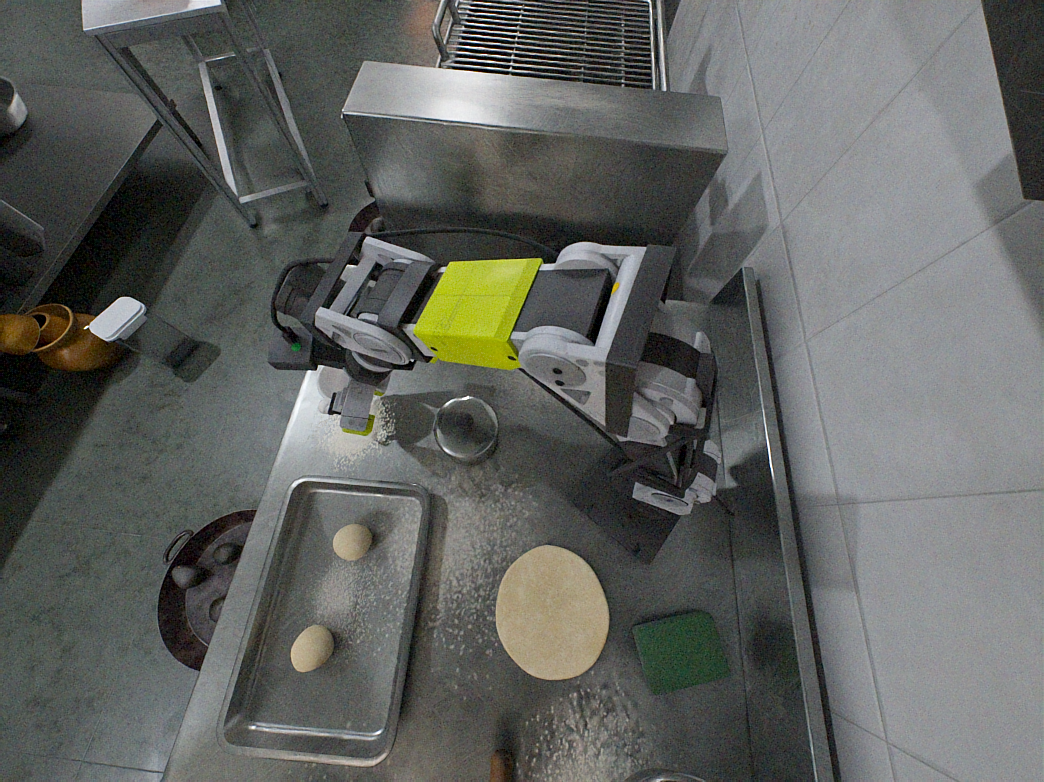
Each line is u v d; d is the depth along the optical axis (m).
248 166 1.924
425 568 0.481
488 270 0.248
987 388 0.276
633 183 0.534
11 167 1.585
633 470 0.375
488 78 0.518
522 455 0.539
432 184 0.575
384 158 0.543
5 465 1.341
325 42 2.341
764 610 0.424
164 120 1.304
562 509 0.513
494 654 0.449
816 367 0.437
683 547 0.498
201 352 1.526
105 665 1.131
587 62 0.844
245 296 1.631
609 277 0.215
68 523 1.275
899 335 0.345
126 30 1.097
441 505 0.511
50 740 1.063
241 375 1.493
